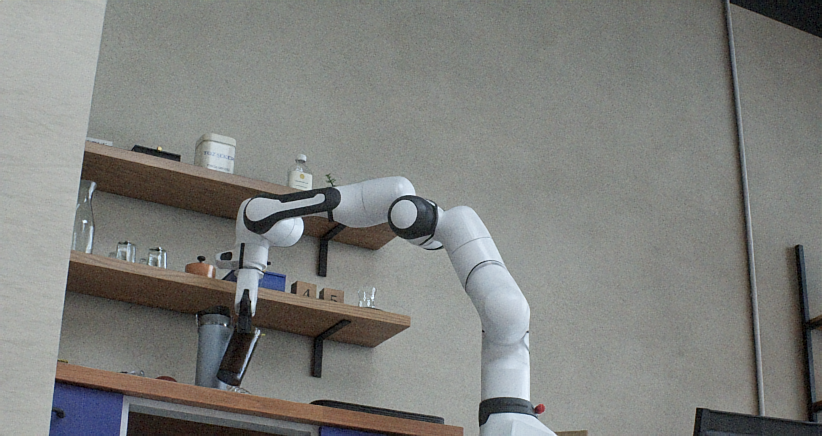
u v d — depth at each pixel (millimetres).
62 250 1133
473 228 2971
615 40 4737
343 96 4066
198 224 3671
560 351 4123
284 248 3778
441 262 4024
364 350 3786
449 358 3916
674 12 4952
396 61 4214
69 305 3401
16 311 1093
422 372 3854
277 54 4002
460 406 3875
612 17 4772
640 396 4216
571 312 4199
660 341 4338
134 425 3206
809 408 4550
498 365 2838
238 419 3041
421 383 3839
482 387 2852
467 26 4413
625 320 4296
